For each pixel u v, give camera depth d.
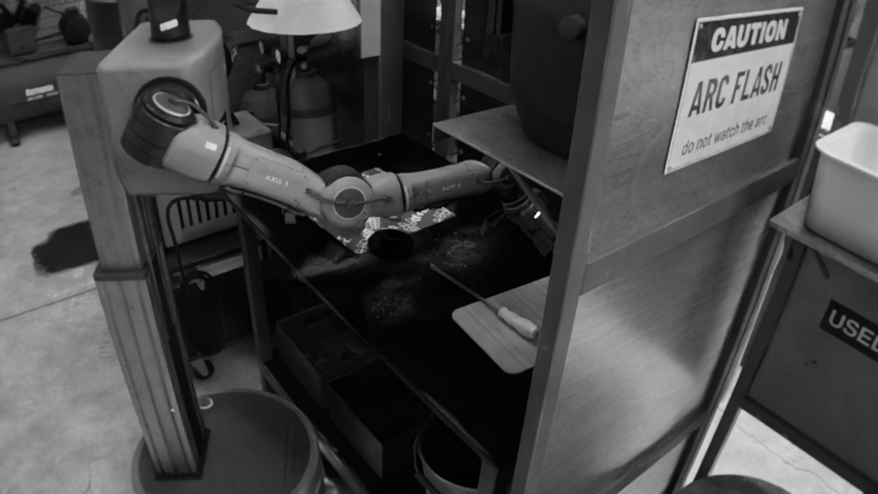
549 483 1.063
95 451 1.987
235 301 2.466
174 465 1.628
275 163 1.068
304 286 2.344
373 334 1.293
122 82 1.024
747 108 0.894
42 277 2.746
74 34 3.845
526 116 0.926
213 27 1.198
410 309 1.367
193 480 1.642
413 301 1.390
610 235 0.808
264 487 1.646
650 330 1.029
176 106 0.975
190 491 1.612
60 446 1.985
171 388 1.477
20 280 2.715
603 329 0.917
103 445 2.012
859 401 1.157
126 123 1.063
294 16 1.568
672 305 1.041
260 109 2.488
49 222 3.134
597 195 0.722
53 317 2.526
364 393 1.964
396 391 2.024
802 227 0.935
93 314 2.564
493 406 1.148
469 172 1.222
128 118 1.059
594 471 1.176
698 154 0.857
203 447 1.725
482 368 1.229
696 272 1.044
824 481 2.028
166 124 0.948
